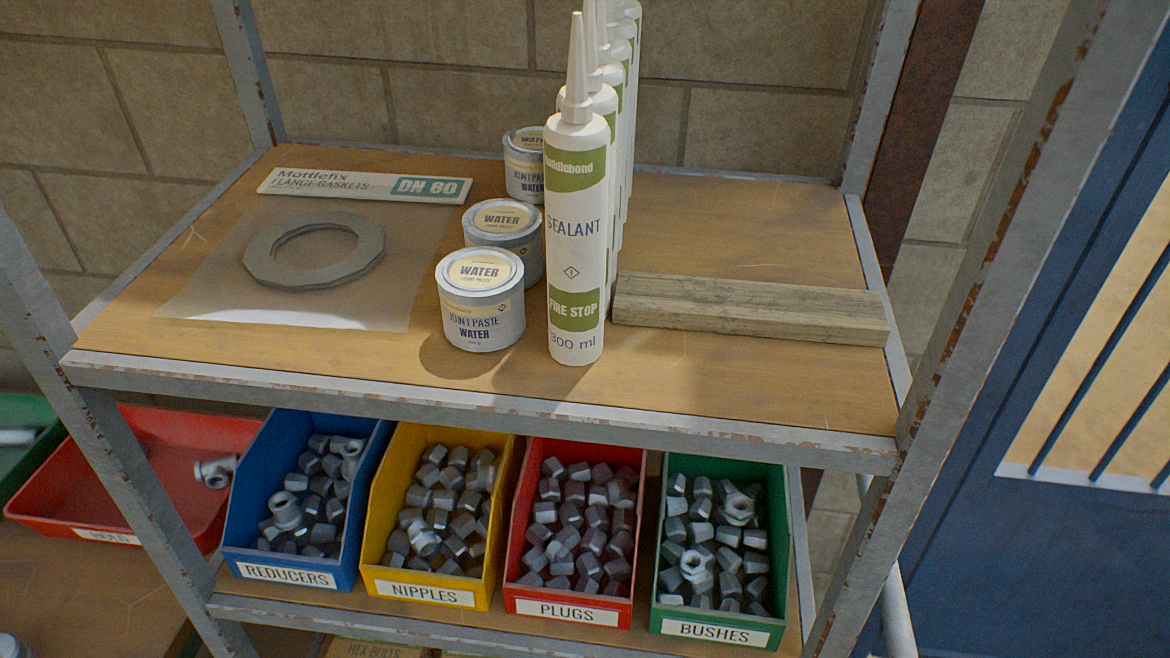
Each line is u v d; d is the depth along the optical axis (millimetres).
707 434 590
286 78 1030
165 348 657
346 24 970
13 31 1043
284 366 641
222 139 1107
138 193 1193
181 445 1315
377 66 1001
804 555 963
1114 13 362
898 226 909
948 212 1023
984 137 951
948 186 999
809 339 673
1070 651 1718
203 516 1203
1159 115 931
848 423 599
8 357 1503
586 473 1024
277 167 916
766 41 912
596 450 1039
